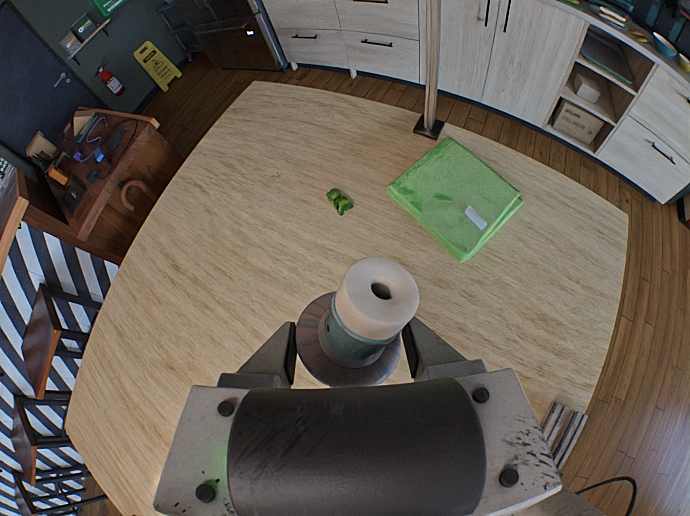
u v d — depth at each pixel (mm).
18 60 853
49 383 924
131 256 667
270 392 74
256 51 1742
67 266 964
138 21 1687
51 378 938
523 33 842
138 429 498
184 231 647
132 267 653
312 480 50
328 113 678
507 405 76
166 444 476
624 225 430
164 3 1756
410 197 510
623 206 1110
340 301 116
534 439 62
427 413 61
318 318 154
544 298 438
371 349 125
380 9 1129
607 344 372
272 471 51
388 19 1173
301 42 1606
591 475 712
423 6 1000
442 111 1543
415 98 1616
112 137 748
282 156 657
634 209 1083
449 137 549
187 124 2016
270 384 109
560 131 1220
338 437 57
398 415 61
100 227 708
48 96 1343
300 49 1678
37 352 696
